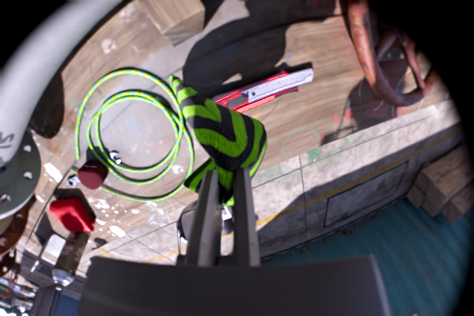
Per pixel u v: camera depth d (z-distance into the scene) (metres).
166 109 0.192
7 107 0.052
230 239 1.894
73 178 0.247
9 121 0.064
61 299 3.152
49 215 0.316
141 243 1.796
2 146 0.074
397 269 1.277
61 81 0.126
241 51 0.148
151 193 0.314
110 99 0.165
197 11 0.070
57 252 0.454
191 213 0.647
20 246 1.688
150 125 0.212
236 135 0.082
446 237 0.949
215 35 0.130
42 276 2.896
